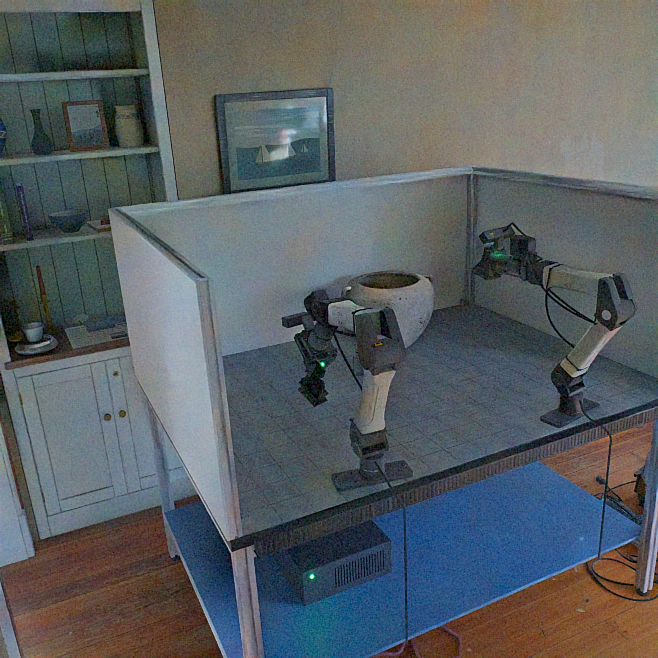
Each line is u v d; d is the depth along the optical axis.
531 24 3.115
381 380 1.537
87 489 2.848
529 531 2.335
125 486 2.910
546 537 2.301
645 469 2.777
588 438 1.892
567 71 3.279
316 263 2.598
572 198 2.335
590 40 3.284
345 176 2.932
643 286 2.139
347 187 2.530
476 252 2.881
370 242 2.677
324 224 2.565
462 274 2.925
